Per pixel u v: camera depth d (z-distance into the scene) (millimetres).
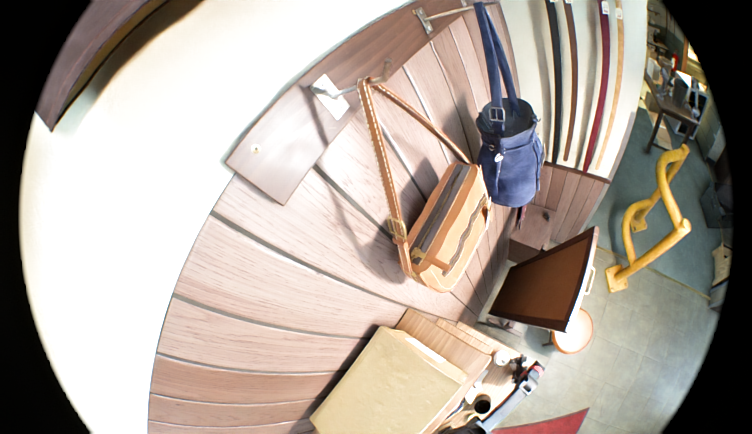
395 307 430
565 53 433
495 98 253
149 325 112
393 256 365
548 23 380
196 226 144
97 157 59
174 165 117
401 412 258
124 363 79
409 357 311
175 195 124
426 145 338
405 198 340
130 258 98
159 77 81
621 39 182
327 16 156
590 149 650
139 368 94
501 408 445
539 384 1015
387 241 340
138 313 103
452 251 281
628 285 887
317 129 185
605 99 436
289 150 173
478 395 716
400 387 286
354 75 190
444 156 391
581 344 765
